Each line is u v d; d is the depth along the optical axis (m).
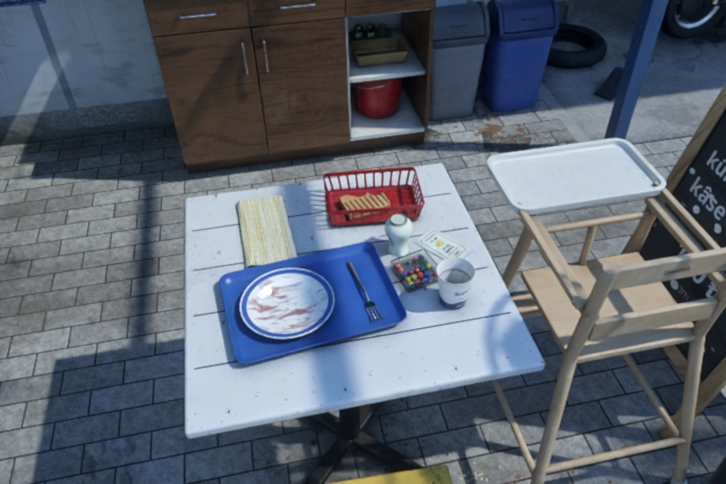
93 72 3.004
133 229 2.674
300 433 1.958
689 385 1.599
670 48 3.852
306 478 1.850
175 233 2.652
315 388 1.209
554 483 1.830
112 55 2.970
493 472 1.857
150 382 2.103
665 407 2.011
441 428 1.965
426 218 1.574
